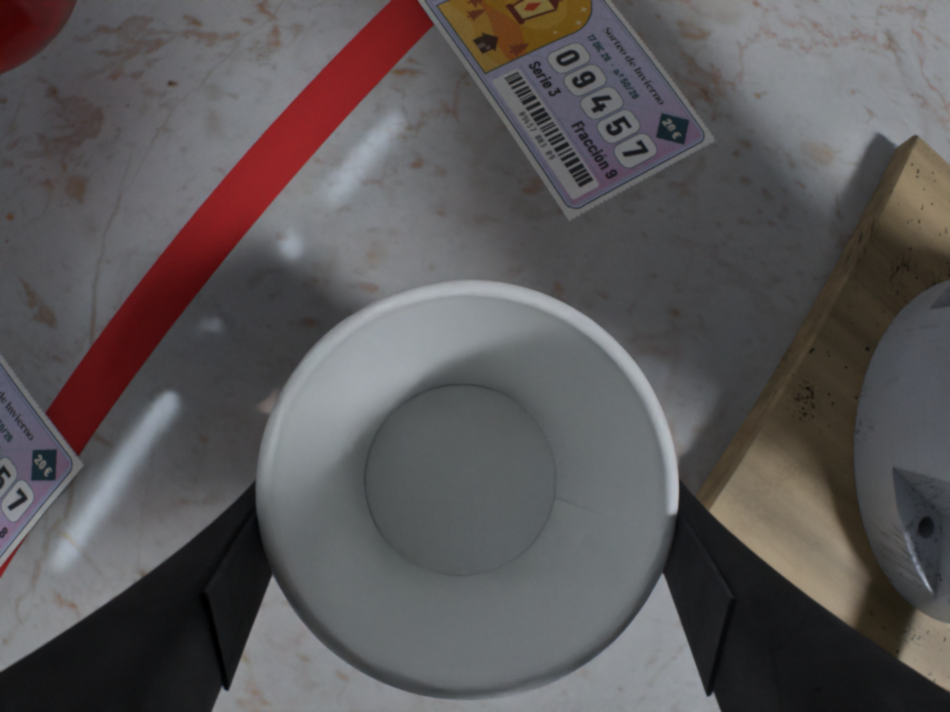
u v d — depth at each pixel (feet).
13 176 0.738
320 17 0.785
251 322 0.725
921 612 0.654
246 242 0.738
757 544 0.659
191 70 0.768
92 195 0.739
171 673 0.280
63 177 0.741
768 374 0.742
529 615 0.509
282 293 0.731
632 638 0.693
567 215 0.757
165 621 0.294
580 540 0.561
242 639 0.374
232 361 0.718
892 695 0.237
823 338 0.695
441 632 0.497
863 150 0.794
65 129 0.750
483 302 0.451
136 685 0.251
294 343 0.724
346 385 0.506
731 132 0.785
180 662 0.291
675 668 0.689
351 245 0.743
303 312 0.729
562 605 0.491
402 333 0.488
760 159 0.782
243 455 0.704
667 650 0.692
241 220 0.741
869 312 0.703
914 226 0.722
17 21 0.508
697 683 0.687
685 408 0.732
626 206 0.764
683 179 0.772
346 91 0.770
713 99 0.791
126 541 0.683
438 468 0.685
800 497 0.668
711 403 0.734
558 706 0.678
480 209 0.755
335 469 0.569
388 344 0.497
